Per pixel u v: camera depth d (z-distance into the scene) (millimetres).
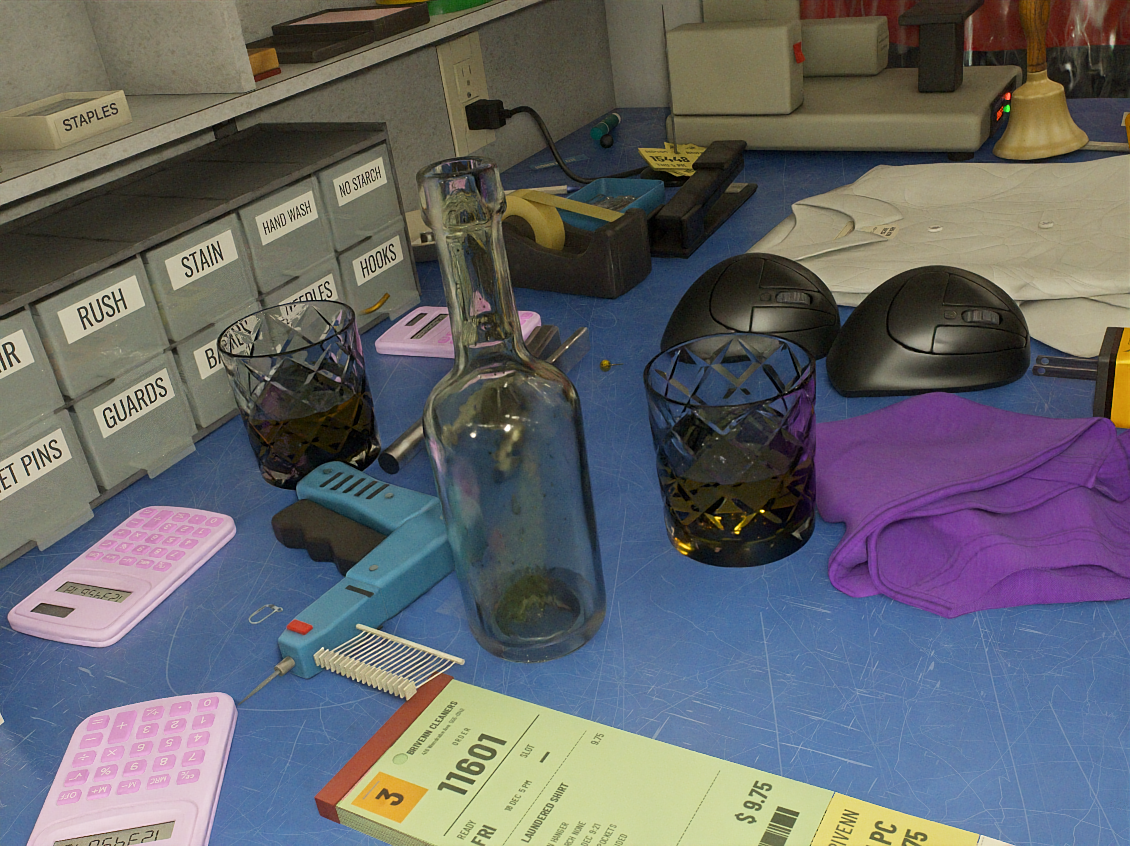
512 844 413
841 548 522
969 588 512
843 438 607
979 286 679
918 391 681
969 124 1048
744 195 1047
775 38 1100
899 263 807
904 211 938
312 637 519
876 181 993
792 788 418
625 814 418
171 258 720
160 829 448
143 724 501
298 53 836
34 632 585
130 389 707
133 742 491
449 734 468
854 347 696
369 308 886
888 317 686
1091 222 831
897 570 531
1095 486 546
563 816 421
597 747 450
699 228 956
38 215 785
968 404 630
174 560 619
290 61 843
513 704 479
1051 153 1030
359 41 866
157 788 465
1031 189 915
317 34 907
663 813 416
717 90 1154
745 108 1148
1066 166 928
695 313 749
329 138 887
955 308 674
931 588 519
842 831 398
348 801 442
